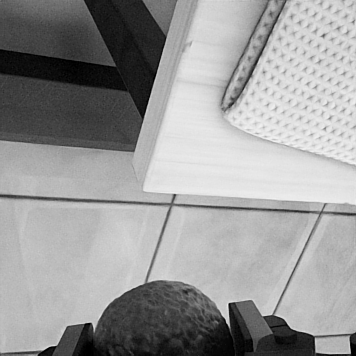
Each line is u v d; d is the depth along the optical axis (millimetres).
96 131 583
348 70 249
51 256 1310
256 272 1559
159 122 251
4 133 552
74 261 1339
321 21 232
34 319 1392
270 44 230
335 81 250
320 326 1780
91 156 1206
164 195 1321
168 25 599
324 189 300
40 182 1200
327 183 298
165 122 249
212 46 236
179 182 267
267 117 247
